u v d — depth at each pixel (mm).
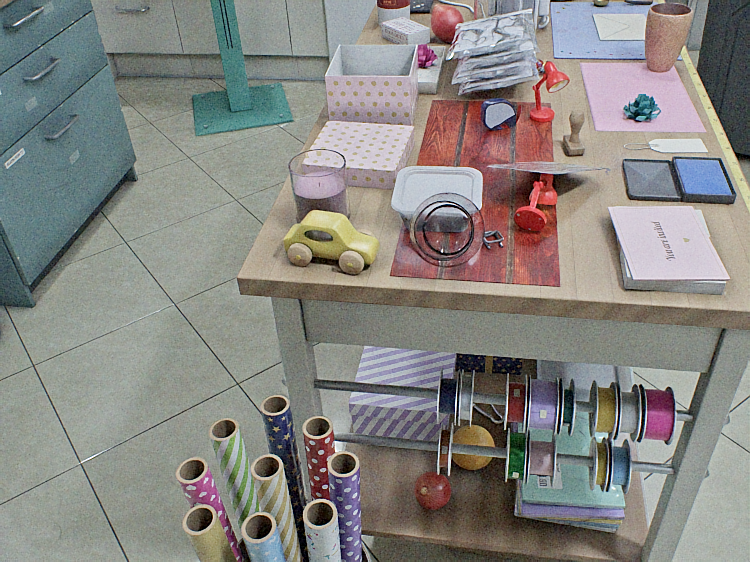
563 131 1221
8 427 1949
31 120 2247
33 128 2261
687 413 1033
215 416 1946
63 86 2399
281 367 2081
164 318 2277
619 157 1143
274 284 941
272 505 951
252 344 2163
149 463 1832
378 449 1509
